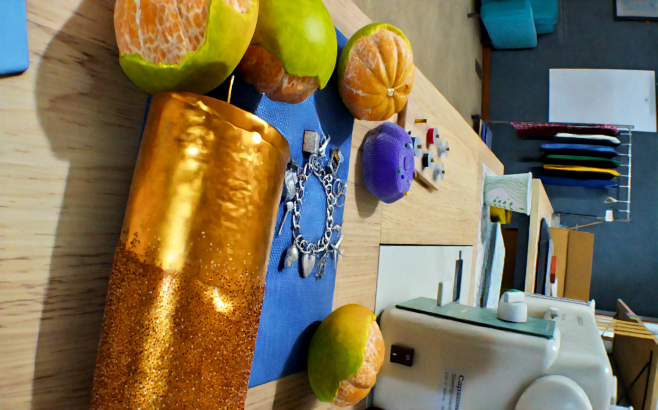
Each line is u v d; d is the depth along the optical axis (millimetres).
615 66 3247
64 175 176
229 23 165
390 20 2129
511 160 3845
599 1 3326
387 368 452
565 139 3238
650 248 3022
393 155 396
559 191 3556
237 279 172
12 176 154
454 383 405
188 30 159
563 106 3537
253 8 178
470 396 395
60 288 176
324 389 315
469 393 396
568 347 369
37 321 166
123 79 199
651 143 3041
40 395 167
